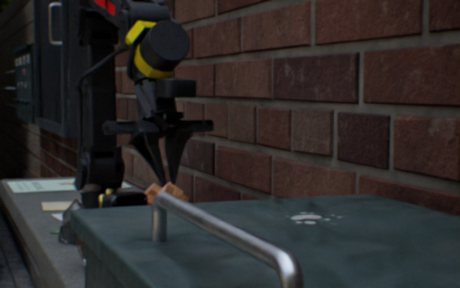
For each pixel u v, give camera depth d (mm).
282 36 1115
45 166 3788
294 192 1093
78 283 997
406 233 625
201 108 1472
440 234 621
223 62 1359
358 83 922
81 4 1309
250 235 408
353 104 936
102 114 1344
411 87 813
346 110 953
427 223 672
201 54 1462
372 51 888
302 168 1067
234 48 1296
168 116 1071
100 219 682
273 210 738
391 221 681
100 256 598
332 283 463
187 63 1561
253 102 1236
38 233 1335
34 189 1876
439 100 768
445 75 757
